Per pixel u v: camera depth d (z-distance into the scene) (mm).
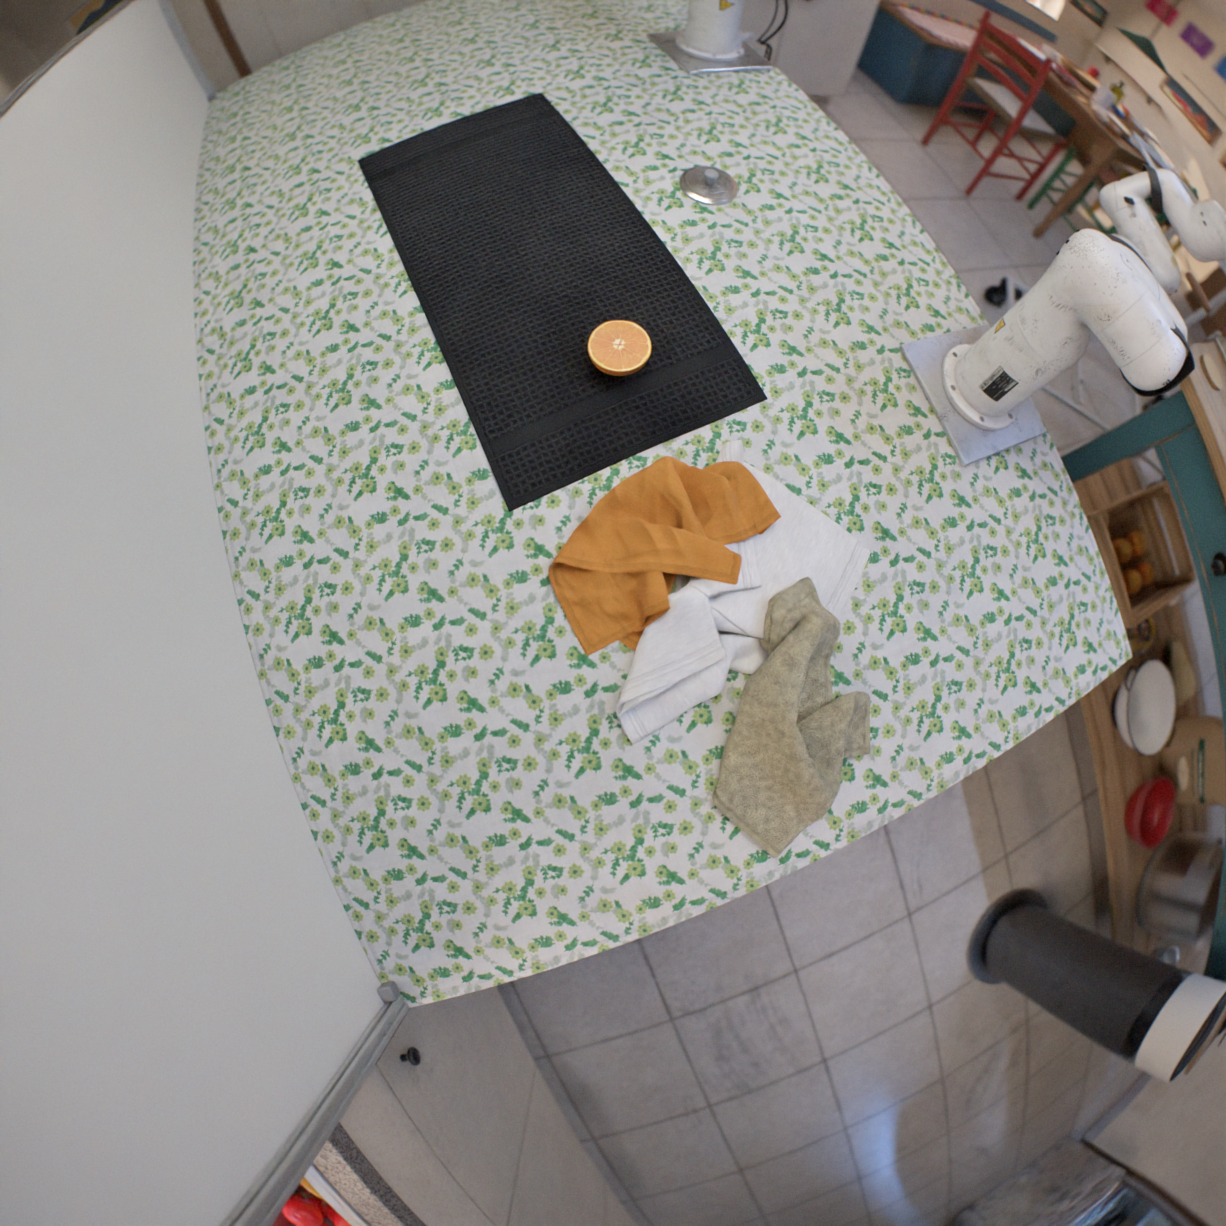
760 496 602
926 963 1285
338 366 644
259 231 678
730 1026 1271
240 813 468
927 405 640
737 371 640
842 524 620
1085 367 1513
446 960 561
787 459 629
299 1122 307
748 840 579
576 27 744
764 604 591
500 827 580
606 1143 1219
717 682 575
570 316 648
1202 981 473
